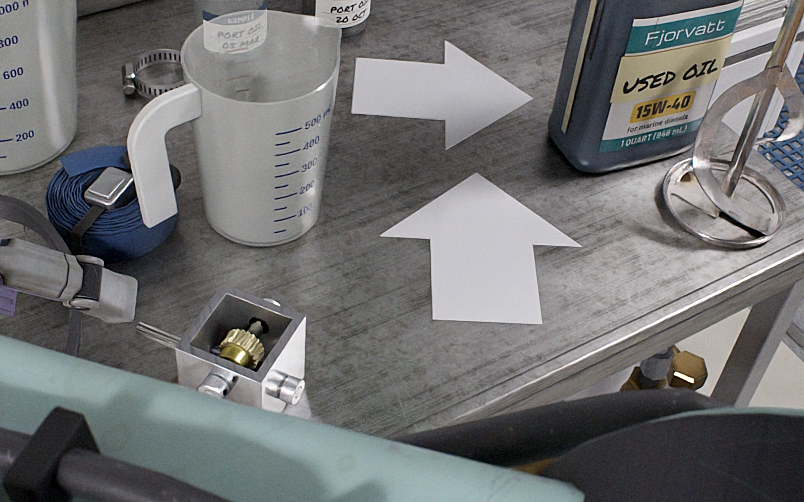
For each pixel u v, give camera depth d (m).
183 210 0.736
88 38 0.857
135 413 0.110
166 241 0.715
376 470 0.104
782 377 1.806
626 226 0.766
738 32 1.127
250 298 0.615
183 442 0.107
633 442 0.100
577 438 0.124
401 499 0.101
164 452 0.106
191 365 0.591
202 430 0.108
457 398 0.650
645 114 0.769
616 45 0.717
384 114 0.823
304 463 0.105
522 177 0.791
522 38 0.910
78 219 0.688
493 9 0.936
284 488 0.103
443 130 0.819
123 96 0.812
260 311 0.615
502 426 0.124
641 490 0.095
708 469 0.093
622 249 0.749
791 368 1.821
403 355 0.668
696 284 0.733
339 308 0.689
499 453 0.123
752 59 1.159
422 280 0.712
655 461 0.097
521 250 0.738
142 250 0.701
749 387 0.918
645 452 0.098
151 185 0.651
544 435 0.124
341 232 0.735
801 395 1.783
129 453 0.107
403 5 0.928
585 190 0.787
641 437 0.100
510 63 0.885
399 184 0.773
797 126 0.750
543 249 0.742
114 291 0.383
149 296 0.681
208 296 0.686
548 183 0.789
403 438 0.125
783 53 0.689
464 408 0.630
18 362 0.116
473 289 0.710
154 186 0.653
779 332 0.870
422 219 0.750
